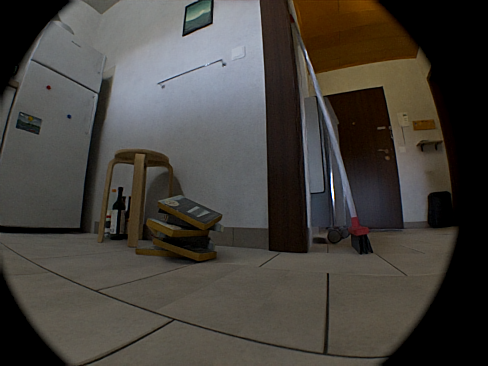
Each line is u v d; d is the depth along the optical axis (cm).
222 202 103.0
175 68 134.7
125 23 180.8
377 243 101.7
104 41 193.7
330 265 55.0
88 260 54.6
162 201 65.0
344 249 85.1
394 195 248.8
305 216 79.6
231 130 107.3
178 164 119.7
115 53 176.8
